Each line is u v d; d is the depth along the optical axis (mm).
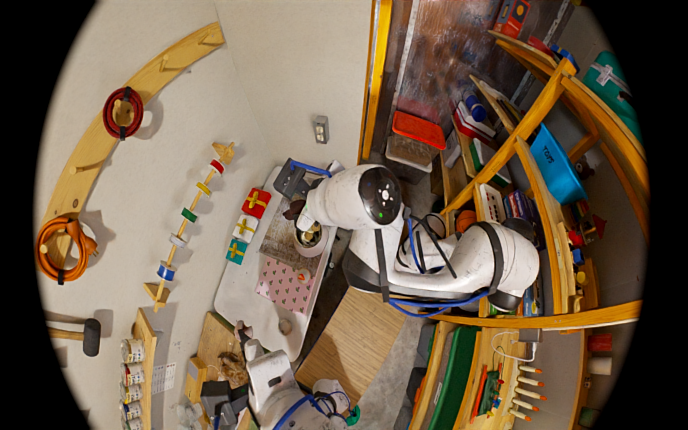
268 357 159
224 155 475
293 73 441
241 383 440
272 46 354
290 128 682
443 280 203
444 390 547
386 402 914
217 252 637
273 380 143
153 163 248
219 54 325
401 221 253
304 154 819
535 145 346
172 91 228
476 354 457
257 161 800
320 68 410
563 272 160
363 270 228
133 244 206
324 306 1282
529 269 132
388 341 676
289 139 750
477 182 825
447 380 572
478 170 848
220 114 462
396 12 654
